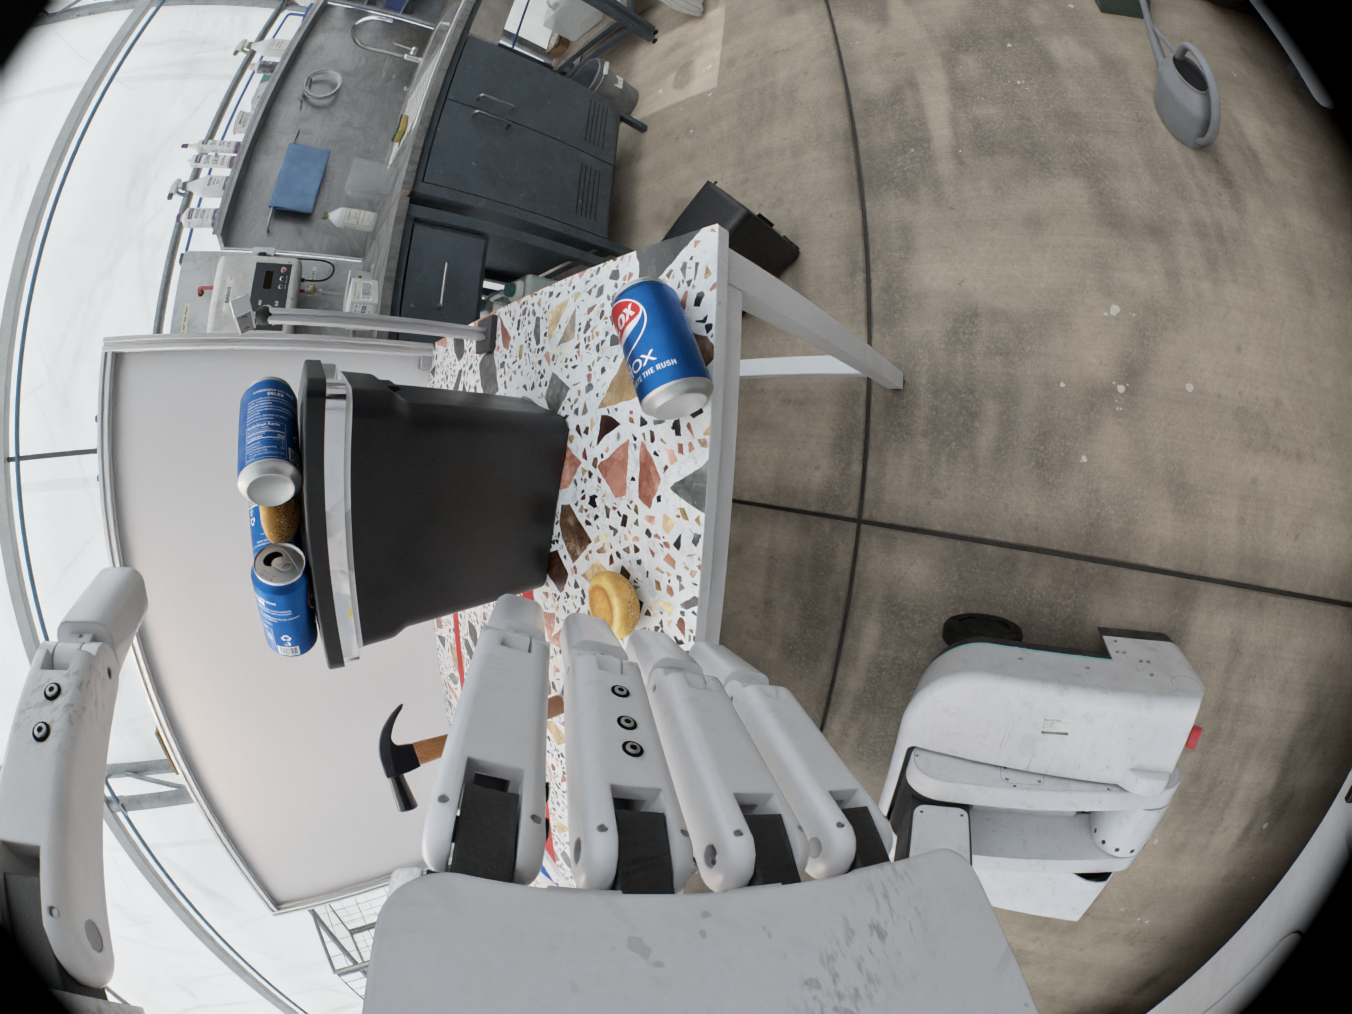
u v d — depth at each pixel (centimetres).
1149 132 32.2
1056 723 42.8
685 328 35.2
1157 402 49.8
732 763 6.6
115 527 42.1
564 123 115.5
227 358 59.3
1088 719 39.0
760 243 96.4
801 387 112.0
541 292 56.7
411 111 98.0
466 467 43.7
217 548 62.2
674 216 137.7
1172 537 48.5
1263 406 28.1
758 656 126.1
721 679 10.7
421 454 39.3
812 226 103.6
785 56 96.8
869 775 99.8
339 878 77.3
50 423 55.1
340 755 83.2
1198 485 43.4
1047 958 45.2
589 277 49.0
